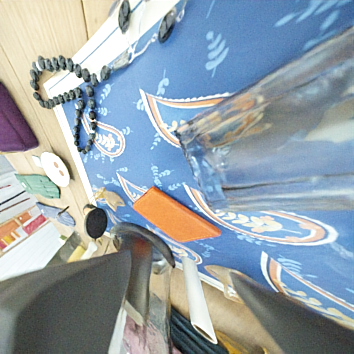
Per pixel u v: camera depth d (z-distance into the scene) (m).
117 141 0.162
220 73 0.095
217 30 0.089
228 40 0.089
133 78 0.119
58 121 0.201
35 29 0.148
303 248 0.130
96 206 0.287
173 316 0.330
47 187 0.366
